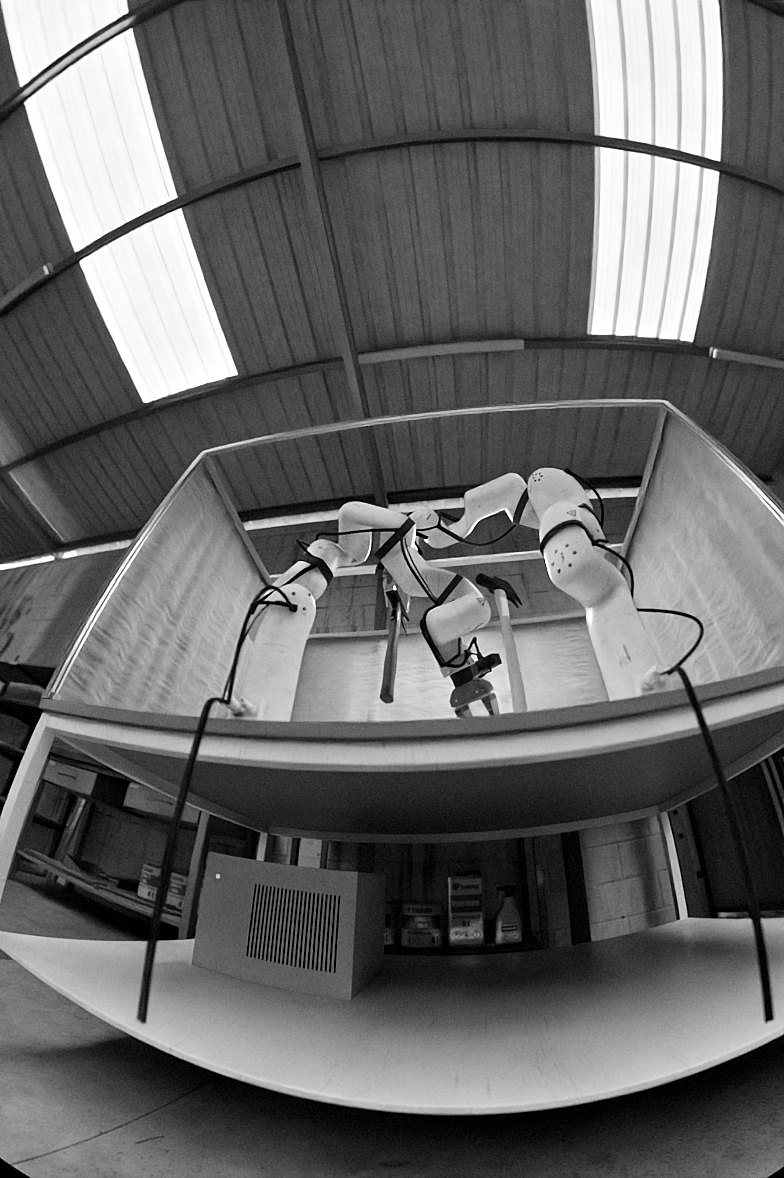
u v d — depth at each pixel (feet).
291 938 2.008
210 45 2.855
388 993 1.857
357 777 2.068
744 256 5.499
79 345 7.667
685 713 1.381
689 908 3.364
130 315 7.374
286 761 1.554
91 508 12.363
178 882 4.680
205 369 8.762
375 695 5.867
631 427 9.772
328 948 1.950
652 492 4.240
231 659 4.555
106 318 7.274
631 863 4.798
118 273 6.525
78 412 9.251
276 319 7.909
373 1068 0.839
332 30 2.969
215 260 6.728
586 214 5.753
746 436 9.469
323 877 2.333
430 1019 1.387
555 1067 0.731
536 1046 0.939
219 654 4.315
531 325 7.923
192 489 4.051
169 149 4.499
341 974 1.809
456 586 2.756
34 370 7.908
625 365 8.476
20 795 1.457
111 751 2.299
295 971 1.829
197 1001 1.225
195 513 4.051
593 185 5.279
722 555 2.942
